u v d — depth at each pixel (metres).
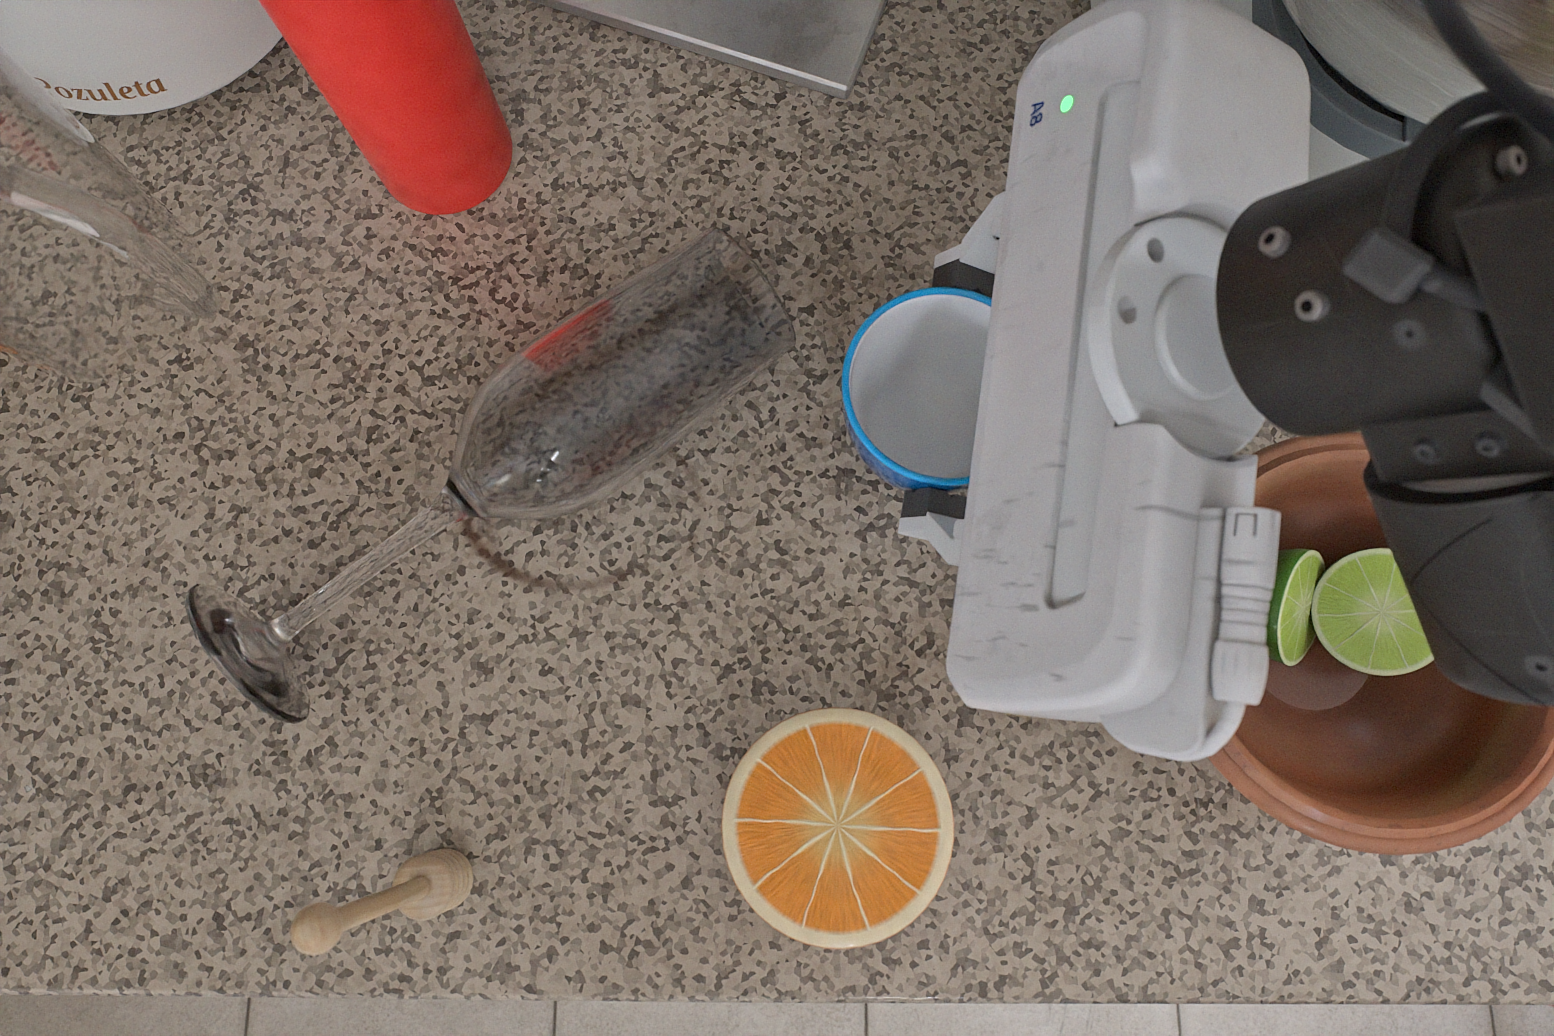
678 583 0.389
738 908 0.362
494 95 0.410
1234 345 0.225
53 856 0.369
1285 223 0.216
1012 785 0.371
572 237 0.423
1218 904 0.361
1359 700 0.368
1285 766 0.349
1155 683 0.245
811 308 0.414
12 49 0.393
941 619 0.385
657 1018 1.182
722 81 0.439
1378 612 0.353
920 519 0.341
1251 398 0.229
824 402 0.405
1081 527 0.267
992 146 0.430
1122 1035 1.172
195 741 0.378
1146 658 0.241
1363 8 0.305
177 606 0.389
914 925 0.360
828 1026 1.178
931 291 0.351
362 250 0.423
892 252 0.419
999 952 0.358
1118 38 0.282
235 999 1.192
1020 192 0.313
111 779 0.375
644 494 0.397
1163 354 0.257
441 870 0.342
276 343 0.414
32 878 0.367
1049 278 0.294
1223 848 0.365
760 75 0.439
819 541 0.392
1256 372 0.223
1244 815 0.367
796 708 0.378
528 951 0.360
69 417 0.407
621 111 0.436
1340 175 0.214
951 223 0.422
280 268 0.421
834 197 0.425
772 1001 0.358
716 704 0.379
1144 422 0.254
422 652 0.384
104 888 0.366
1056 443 0.278
